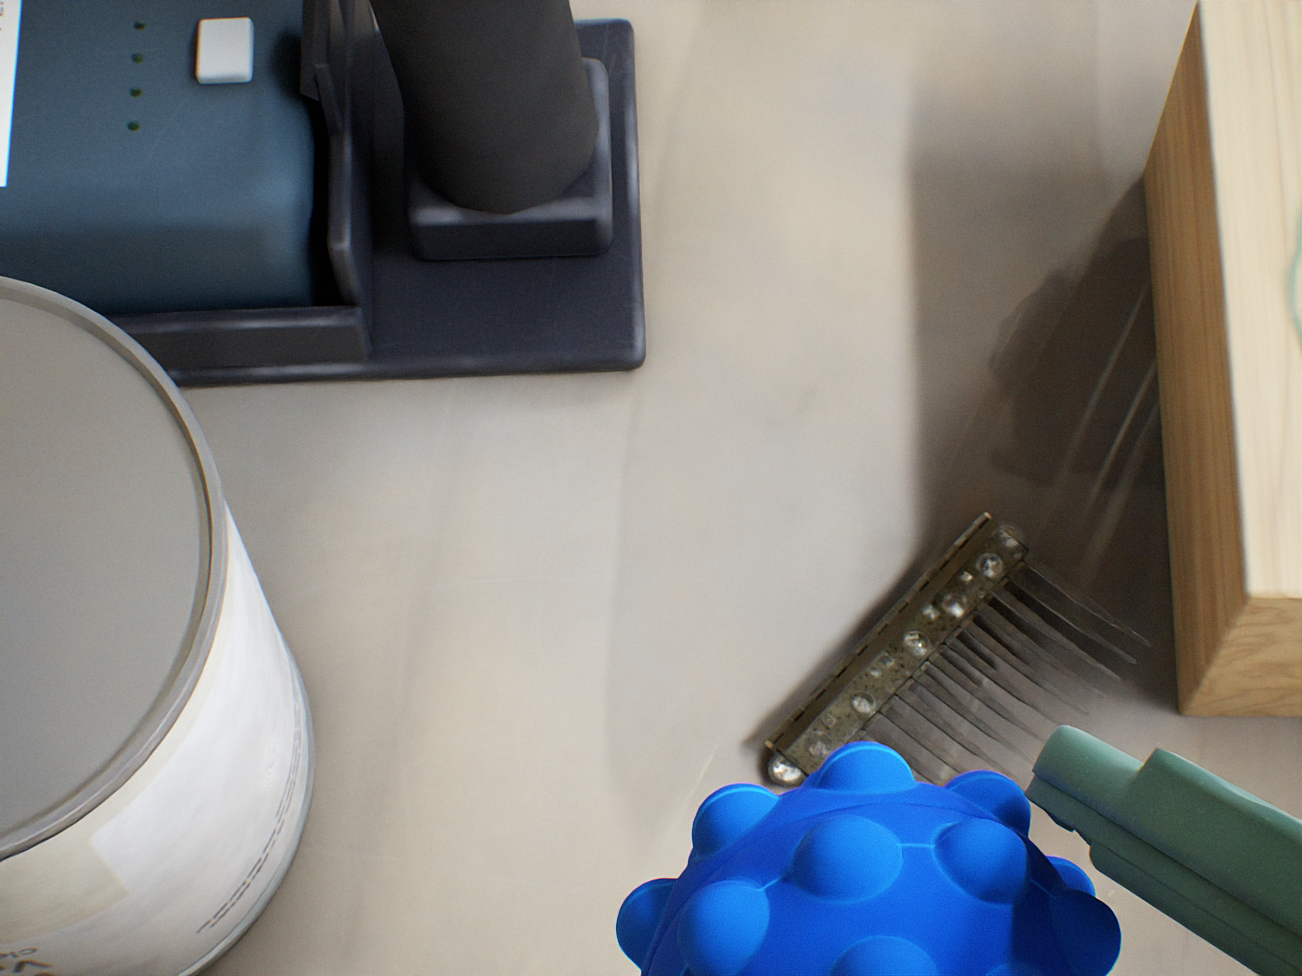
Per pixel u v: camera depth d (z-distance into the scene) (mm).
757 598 556
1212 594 510
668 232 590
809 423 572
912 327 581
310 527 562
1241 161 515
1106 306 583
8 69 530
